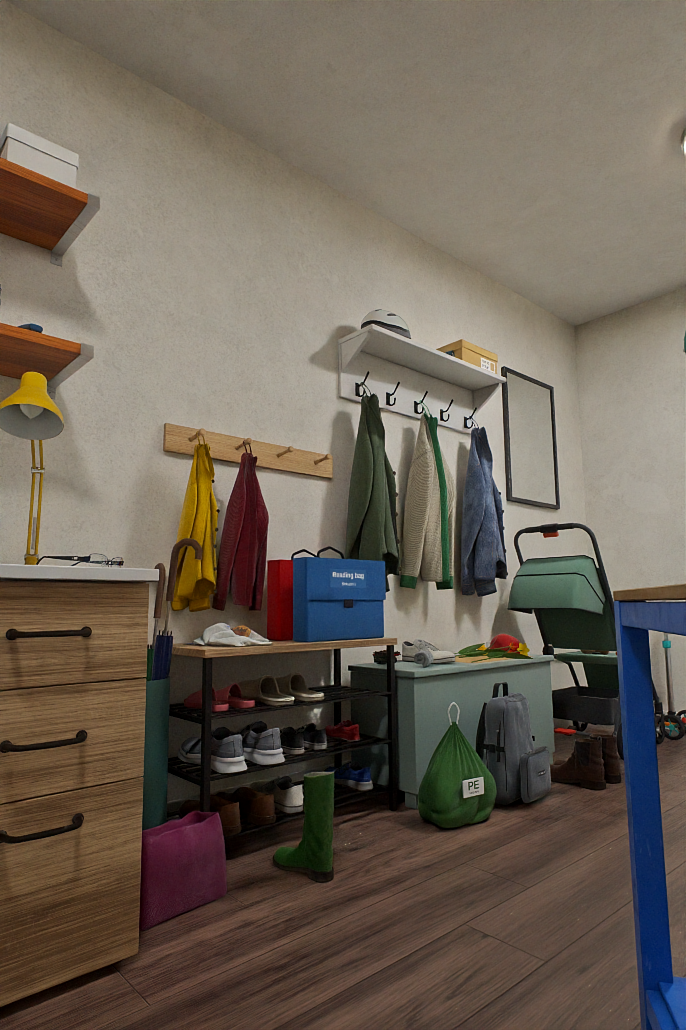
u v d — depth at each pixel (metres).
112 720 1.196
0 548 1.638
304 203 2.490
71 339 1.817
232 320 2.202
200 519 1.900
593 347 3.826
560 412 3.703
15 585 1.108
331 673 2.338
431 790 1.898
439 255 3.058
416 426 2.811
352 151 2.398
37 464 1.720
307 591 1.939
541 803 2.118
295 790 1.833
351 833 1.856
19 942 1.056
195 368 2.082
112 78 1.988
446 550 2.590
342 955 1.212
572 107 2.193
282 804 1.842
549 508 3.508
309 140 2.339
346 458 2.502
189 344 2.076
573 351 3.891
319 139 2.334
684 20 1.868
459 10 1.831
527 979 1.129
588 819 1.959
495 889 1.485
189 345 2.076
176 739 1.907
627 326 3.677
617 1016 1.027
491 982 1.121
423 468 2.639
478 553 2.817
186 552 1.892
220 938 1.277
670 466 3.435
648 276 3.337
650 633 3.446
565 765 2.360
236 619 2.090
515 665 2.511
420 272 2.944
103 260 1.906
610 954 1.207
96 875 1.149
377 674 2.237
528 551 3.320
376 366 2.648
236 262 2.239
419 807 1.946
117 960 1.158
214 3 1.803
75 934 1.115
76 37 1.908
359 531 2.418
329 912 1.381
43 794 1.104
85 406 1.824
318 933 1.293
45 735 1.116
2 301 1.702
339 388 2.503
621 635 0.937
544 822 1.935
